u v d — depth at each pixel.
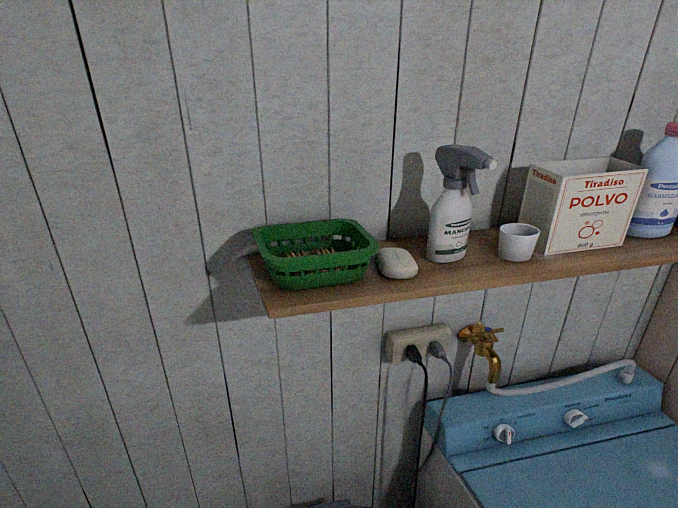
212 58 0.732
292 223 0.871
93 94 0.719
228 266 0.920
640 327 1.320
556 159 0.976
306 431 1.210
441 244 0.858
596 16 0.845
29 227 0.794
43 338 0.903
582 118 0.942
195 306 0.948
